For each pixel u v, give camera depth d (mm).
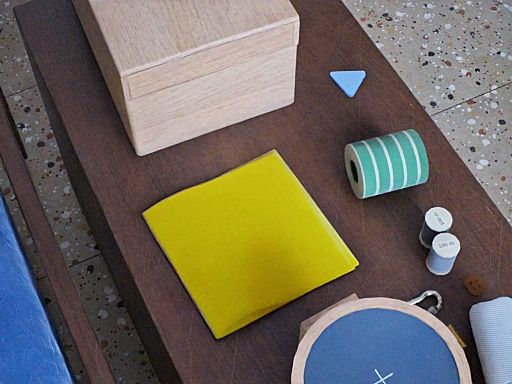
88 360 756
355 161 904
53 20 1088
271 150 973
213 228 904
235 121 990
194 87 908
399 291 878
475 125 1538
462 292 876
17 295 788
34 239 829
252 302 849
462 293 875
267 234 909
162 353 930
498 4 1705
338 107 1007
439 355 735
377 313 757
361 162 890
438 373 726
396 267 893
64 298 792
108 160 968
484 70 1609
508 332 793
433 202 935
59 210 1448
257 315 860
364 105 1008
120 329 1330
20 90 1591
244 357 840
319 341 744
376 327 750
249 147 976
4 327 768
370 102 1010
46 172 1490
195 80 899
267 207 927
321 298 874
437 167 960
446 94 1577
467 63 1618
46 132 1537
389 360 733
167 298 876
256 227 914
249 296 853
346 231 916
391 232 915
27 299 788
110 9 891
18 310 779
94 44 1000
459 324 857
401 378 724
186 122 953
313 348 740
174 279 887
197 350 845
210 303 855
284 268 887
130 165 964
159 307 870
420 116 999
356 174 931
